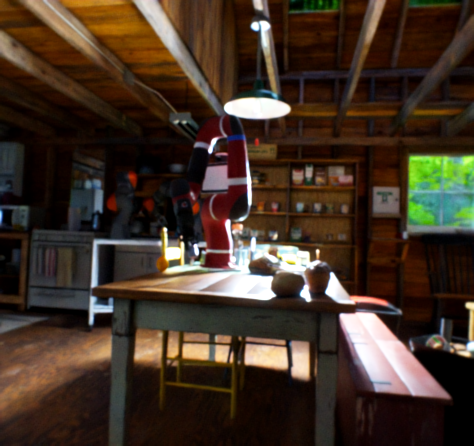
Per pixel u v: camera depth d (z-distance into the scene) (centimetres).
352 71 310.4
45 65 334.6
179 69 343.3
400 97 492.4
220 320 142.9
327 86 507.3
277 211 470.6
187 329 144.7
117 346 146.5
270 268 208.5
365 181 494.6
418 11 439.2
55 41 300.7
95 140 534.1
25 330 384.4
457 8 432.0
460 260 441.3
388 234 487.4
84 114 489.8
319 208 461.3
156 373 281.4
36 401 228.8
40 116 506.1
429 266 442.9
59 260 456.4
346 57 487.5
